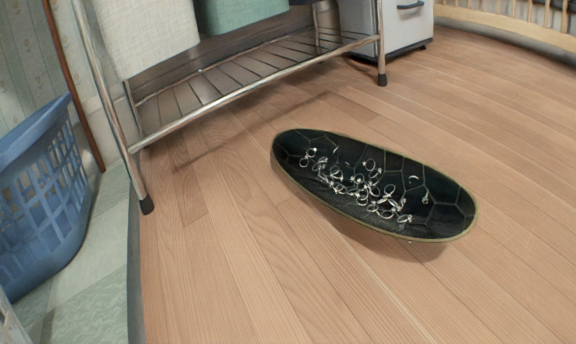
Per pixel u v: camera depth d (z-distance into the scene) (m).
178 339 0.340
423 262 0.354
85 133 0.725
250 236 0.460
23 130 0.566
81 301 0.412
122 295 0.411
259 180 0.572
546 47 0.807
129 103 0.775
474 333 0.266
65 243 0.475
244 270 0.410
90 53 0.409
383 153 0.475
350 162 0.520
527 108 0.573
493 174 0.439
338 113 0.721
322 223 0.449
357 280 0.360
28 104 0.628
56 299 0.422
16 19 0.527
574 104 0.545
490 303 0.284
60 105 0.490
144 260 0.464
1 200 0.347
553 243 0.306
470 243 0.354
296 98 0.852
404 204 0.403
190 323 0.357
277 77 0.628
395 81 0.813
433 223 0.341
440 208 0.354
